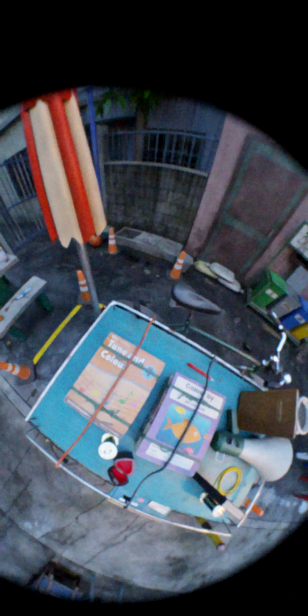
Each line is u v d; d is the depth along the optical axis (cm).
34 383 140.8
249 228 109.4
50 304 170.1
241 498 25.9
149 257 211.3
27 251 248.9
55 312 174.9
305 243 60.0
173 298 58.5
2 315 126.6
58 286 193.4
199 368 49.6
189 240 191.5
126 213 206.2
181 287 56.4
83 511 86.1
